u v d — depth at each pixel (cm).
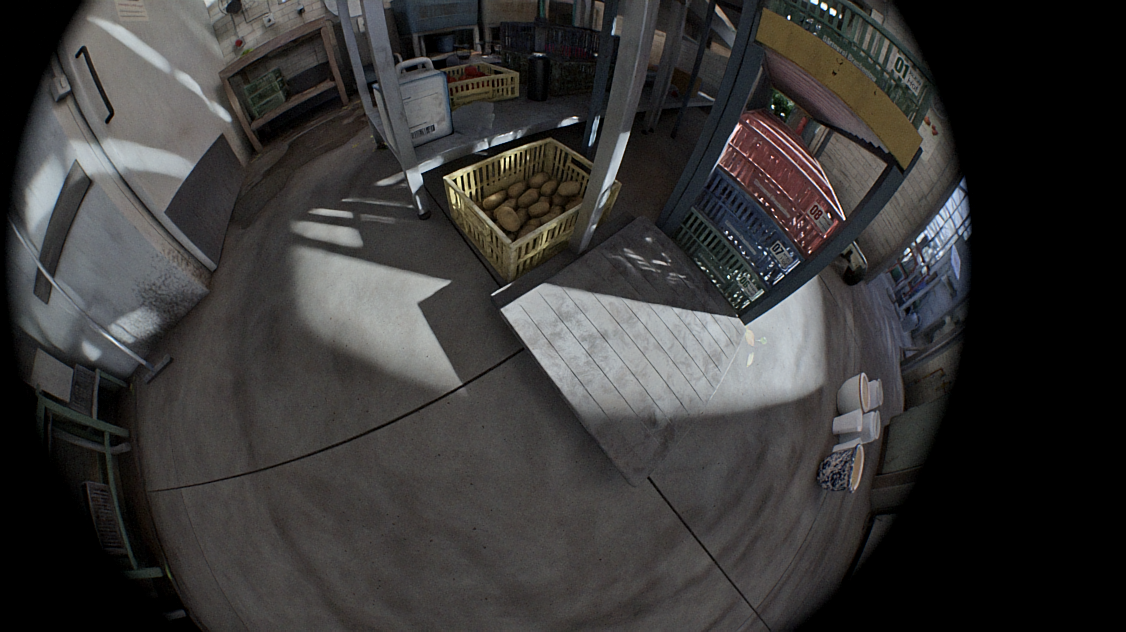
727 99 29.7
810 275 23.9
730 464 29.0
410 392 50.5
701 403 35.8
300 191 97.1
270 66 127.0
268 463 34.4
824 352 33.6
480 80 75.2
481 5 155.4
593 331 48.6
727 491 24.3
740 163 46.8
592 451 40.8
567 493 35.6
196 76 52.5
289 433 41.2
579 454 40.8
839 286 46.9
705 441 35.7
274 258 74.4
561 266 60.8
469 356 55.3
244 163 130.1
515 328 50.1
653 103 98.2
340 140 123.4
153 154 29.4
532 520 32.4
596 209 48.7
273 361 52.4
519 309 52.4
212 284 68.4
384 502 34.4
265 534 19.2
